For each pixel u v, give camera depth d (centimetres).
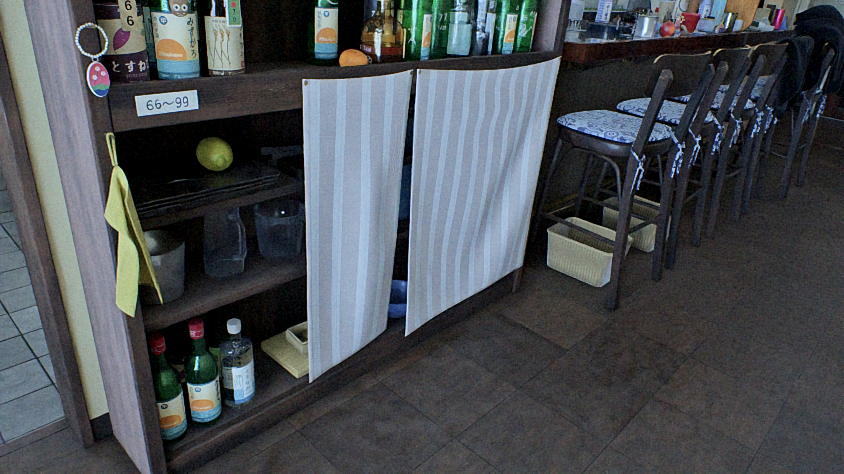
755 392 182.9
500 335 200.3
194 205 113.0
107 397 140.1
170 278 121.2
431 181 164.2
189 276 134.0
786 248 289.7
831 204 358.0
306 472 140.7
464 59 154.8
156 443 125.8
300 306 178.2
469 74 158.0
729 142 277.6
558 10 183.4
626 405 172.4
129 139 122.5
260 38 136.1
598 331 207.5
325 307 150.6
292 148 151.8
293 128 152.3
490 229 198.4
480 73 161.2
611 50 220.0
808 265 273.3
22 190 111.6
